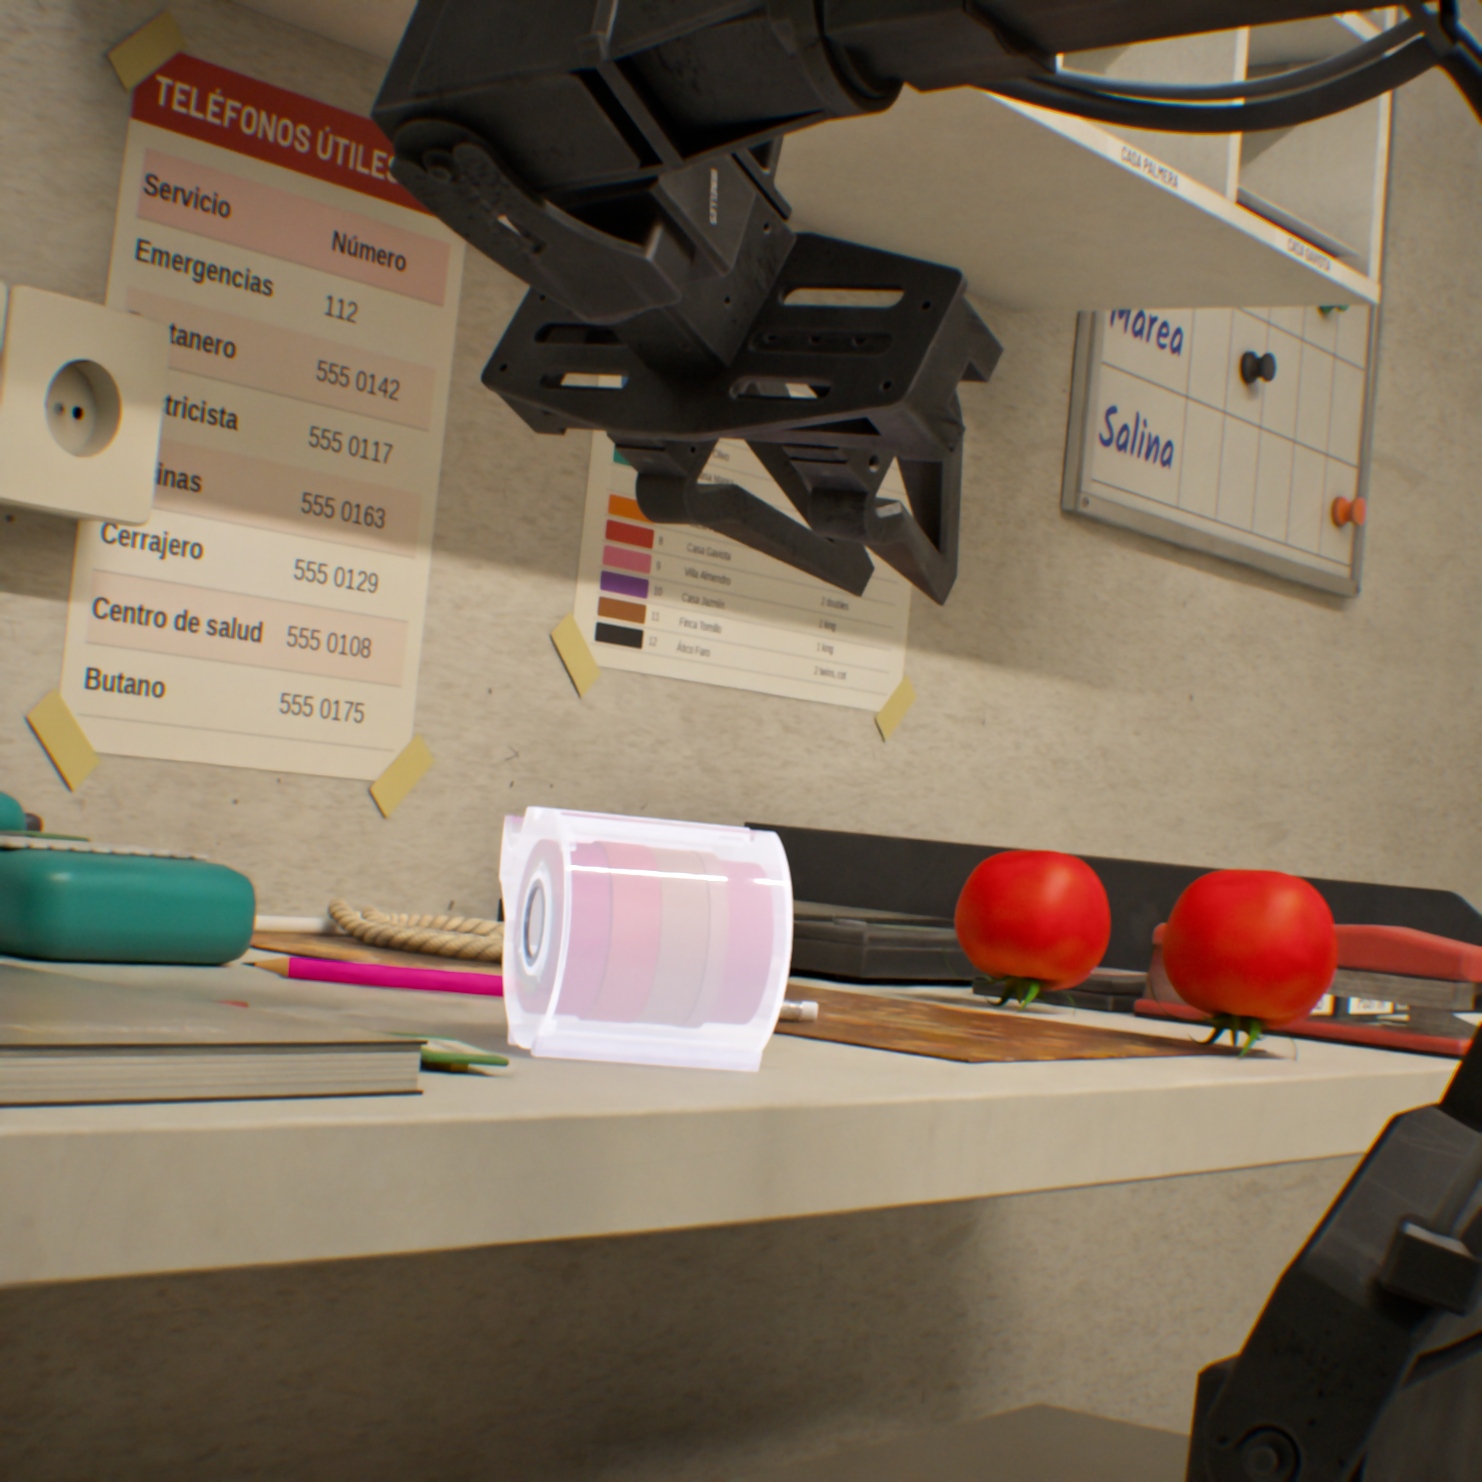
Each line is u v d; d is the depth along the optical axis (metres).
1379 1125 0.947
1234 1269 2.000
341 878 1.231
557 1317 1.373
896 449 0.676
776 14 0.570
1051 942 1.073
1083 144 1.237
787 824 1.506
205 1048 0.532
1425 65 0.559
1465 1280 0.443
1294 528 1.972
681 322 0.682
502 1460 1.345
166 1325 1.160
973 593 1.644
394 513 1.242
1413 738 2.202
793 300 1.479
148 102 1.107
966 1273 1.691
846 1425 1.593
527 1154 0.579
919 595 1.597
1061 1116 0.762
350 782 1.232
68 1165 0.478
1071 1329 1.805
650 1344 1.436
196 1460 1.177
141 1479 1.152
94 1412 1.129
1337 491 2.028
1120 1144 0.792
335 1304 1.244
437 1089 0.601
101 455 1.058
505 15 0.612
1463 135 2.225
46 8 1.061
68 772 1.098
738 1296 1.497
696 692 1.433
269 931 1.086
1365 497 2.061
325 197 1.193
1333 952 0.948
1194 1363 1.959
